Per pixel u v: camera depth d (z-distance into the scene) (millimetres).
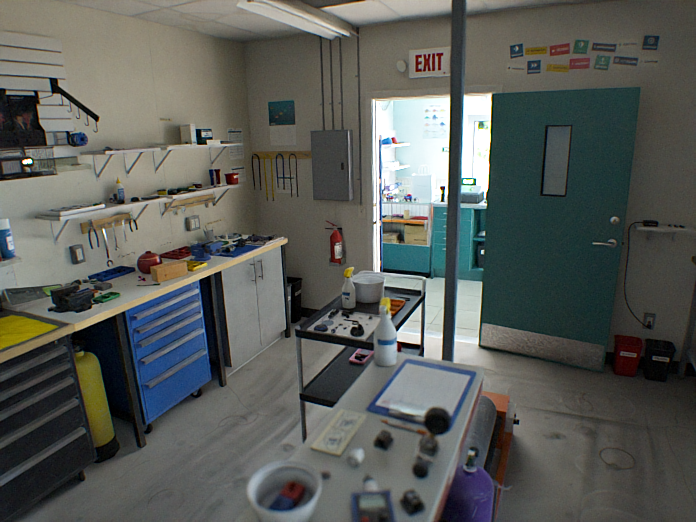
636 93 2817
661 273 3184
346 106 3863
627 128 2893
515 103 3233
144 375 2667
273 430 2846
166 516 2186
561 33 3063
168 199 3499
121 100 3027
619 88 2861
